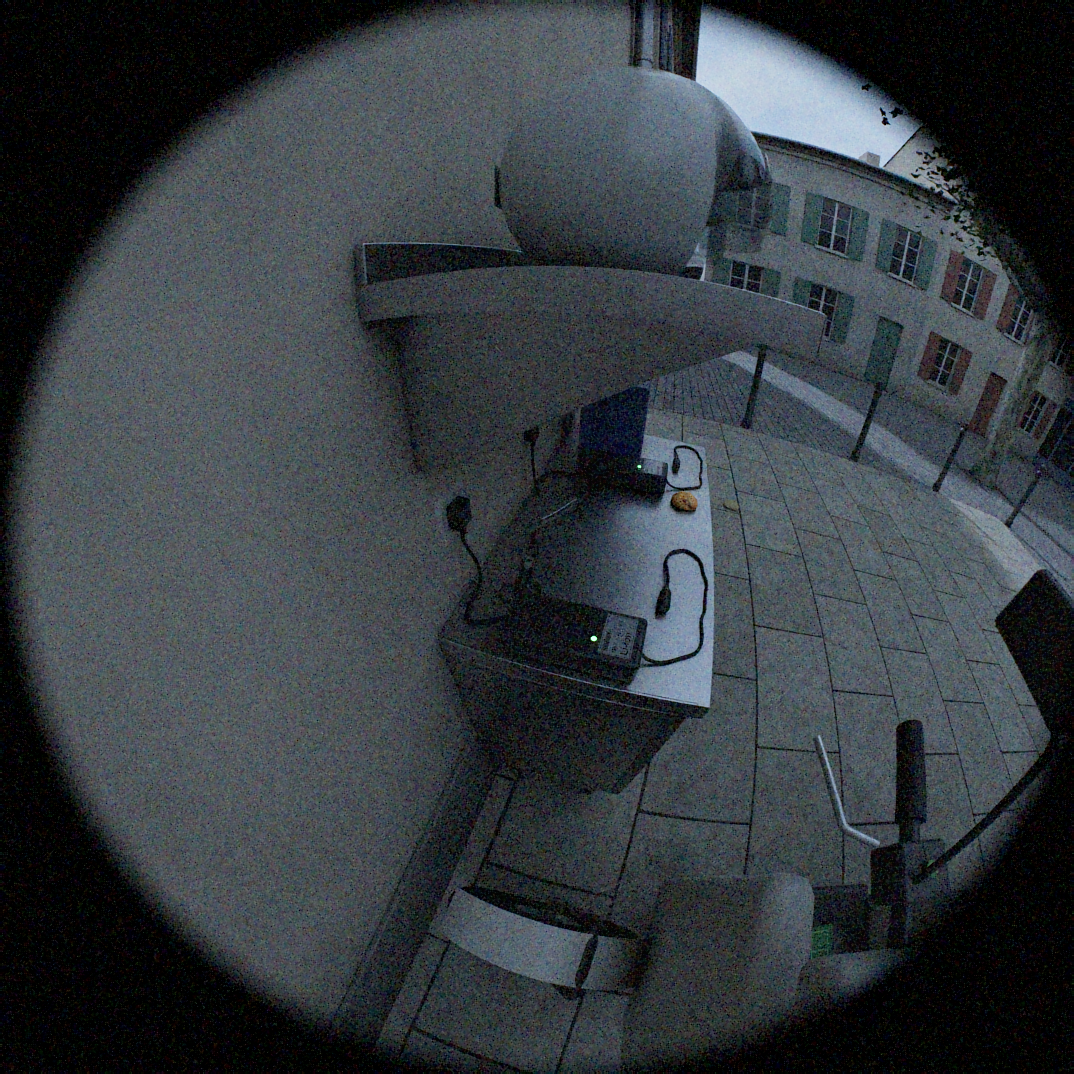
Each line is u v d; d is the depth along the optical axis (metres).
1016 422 2.536
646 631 0.515
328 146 0.140
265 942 0.164
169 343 0.113
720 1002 0.150
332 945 0.266
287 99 0.090
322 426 0.260
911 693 1.110
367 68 0.117
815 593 1.663
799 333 0.176
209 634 0.178
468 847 0.837
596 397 0.300
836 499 2.425
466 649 0.538
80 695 0.081
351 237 0.209
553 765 0.819
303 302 0.197
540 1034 0.377
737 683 1.298
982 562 1.819
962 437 2.314
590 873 0.783
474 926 0.404
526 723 0.665
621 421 0.907
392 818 0.455
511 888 0.741
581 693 0.519
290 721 0.260
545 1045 0.351
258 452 0.204
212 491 0.172
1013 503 2.896
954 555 1.895
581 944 0.369
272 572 0.237
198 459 0.156
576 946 0.366
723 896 0.269
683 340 0.247
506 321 0.278
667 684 0.488
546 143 0.178
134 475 0.114
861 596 1.623
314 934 0.238
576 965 0.337
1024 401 2.315
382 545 0.381
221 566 0.187
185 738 0.149
